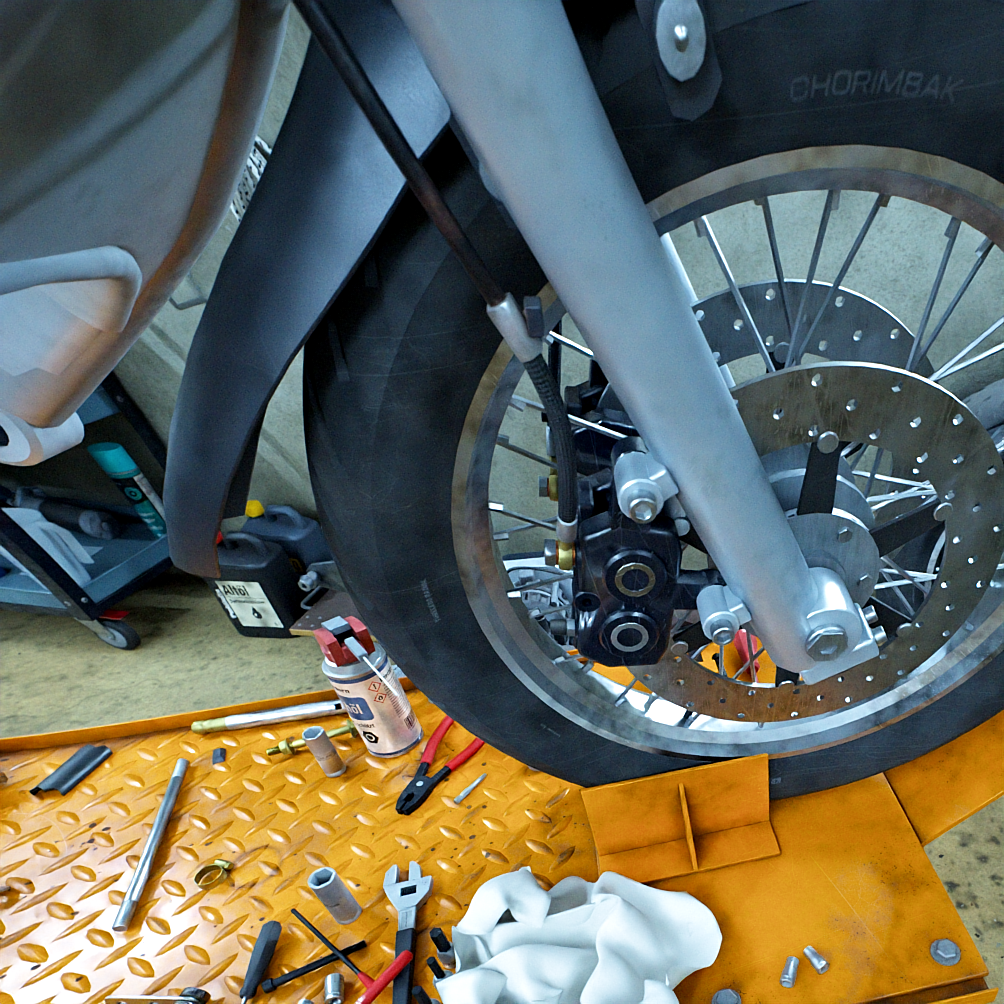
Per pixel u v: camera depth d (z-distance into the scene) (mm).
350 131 335
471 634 561
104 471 2021
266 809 859
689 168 371
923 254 1460
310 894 770
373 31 324
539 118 281
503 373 436
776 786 768
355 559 492
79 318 545
